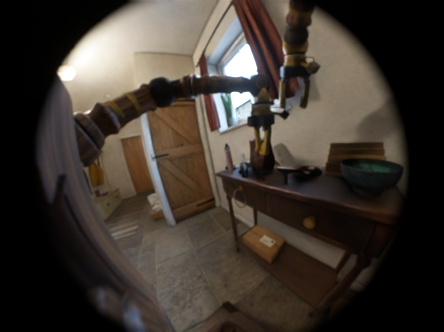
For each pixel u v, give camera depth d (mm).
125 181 2895
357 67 173
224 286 554
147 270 687
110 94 1408
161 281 598
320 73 303
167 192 1342
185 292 522
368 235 116
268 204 403
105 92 1289
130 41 679
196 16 635
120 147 2725
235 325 233
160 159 1252
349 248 153
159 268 720
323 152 412
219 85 250
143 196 2858
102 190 2201
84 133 104
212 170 1612
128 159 2962
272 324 265
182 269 718
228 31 615
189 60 1259
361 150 221
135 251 901
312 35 239
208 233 1152
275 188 327
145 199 2557
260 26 364
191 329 286
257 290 484
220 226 1249
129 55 864
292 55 183
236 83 244
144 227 1364
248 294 471
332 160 304
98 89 1130
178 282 600
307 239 553
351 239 150
